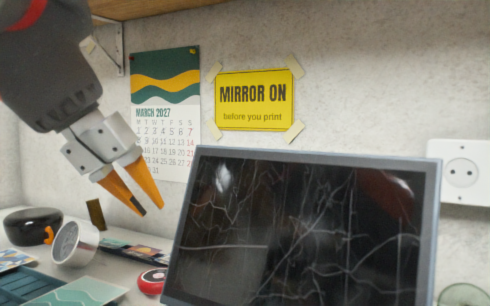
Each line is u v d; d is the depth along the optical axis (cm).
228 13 70.4
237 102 70.5
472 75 50.8
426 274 36.6
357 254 40.3
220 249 48.7
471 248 52.6
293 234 44.4
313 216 43.9
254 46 68.0
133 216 88.7
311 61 62.6
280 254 44.5
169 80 79.0
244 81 69.4
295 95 64.6
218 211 50.6
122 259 71.4
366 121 58.7
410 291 36.8
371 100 58.0
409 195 39.5
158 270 61.9
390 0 55.5
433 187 38.6
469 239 52.6
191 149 77.4
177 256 51.7
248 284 45.4
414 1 53.8
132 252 71.1
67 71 42.3
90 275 64.5
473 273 52.7
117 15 79.5
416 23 53.9
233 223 48.9
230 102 71.4
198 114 75.7
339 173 43.9
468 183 48.4
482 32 49.8
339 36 59.8
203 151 55.0
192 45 75.4
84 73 44.1
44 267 67.9
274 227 45.9
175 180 80.4
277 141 67.2
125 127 47.0
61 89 41.9
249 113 69.3
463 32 51.0
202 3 70.8
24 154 111.6
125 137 46.3
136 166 47.5
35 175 109.4
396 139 56.6
